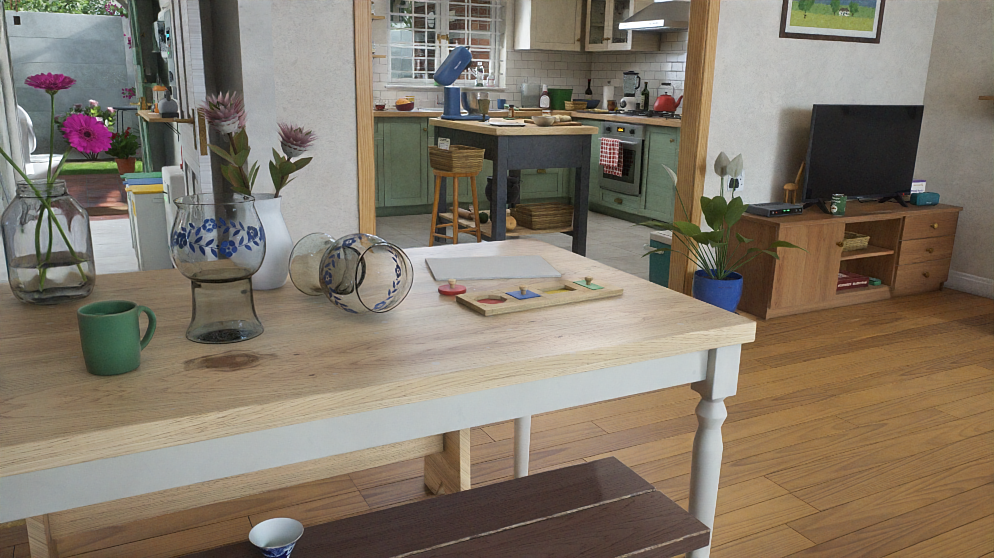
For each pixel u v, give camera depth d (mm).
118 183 8381
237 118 1482
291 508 2220
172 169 4345
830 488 2401
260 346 1294
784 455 2607
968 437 2774
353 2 3113
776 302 4076
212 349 1275
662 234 4593
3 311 1445
